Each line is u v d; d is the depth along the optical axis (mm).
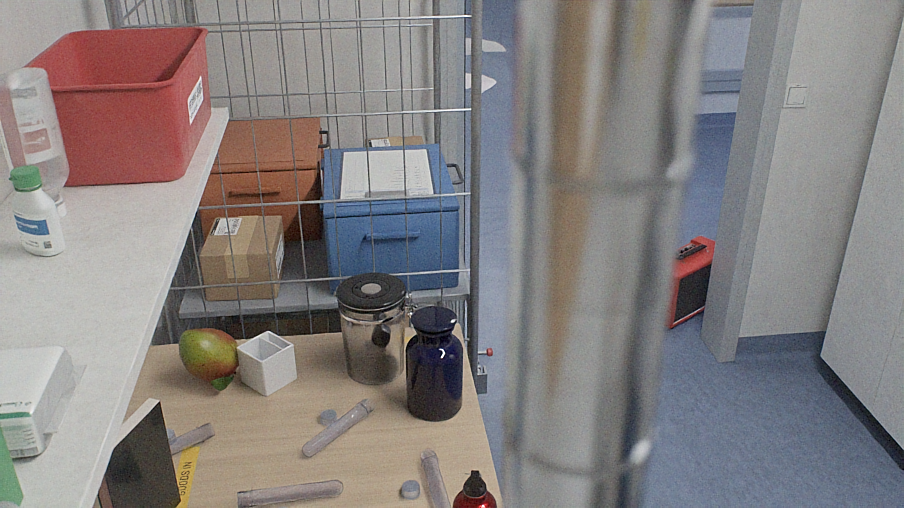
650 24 100
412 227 1867
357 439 1516
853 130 2807
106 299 915
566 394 127
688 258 3381
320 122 2564
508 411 140
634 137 107
